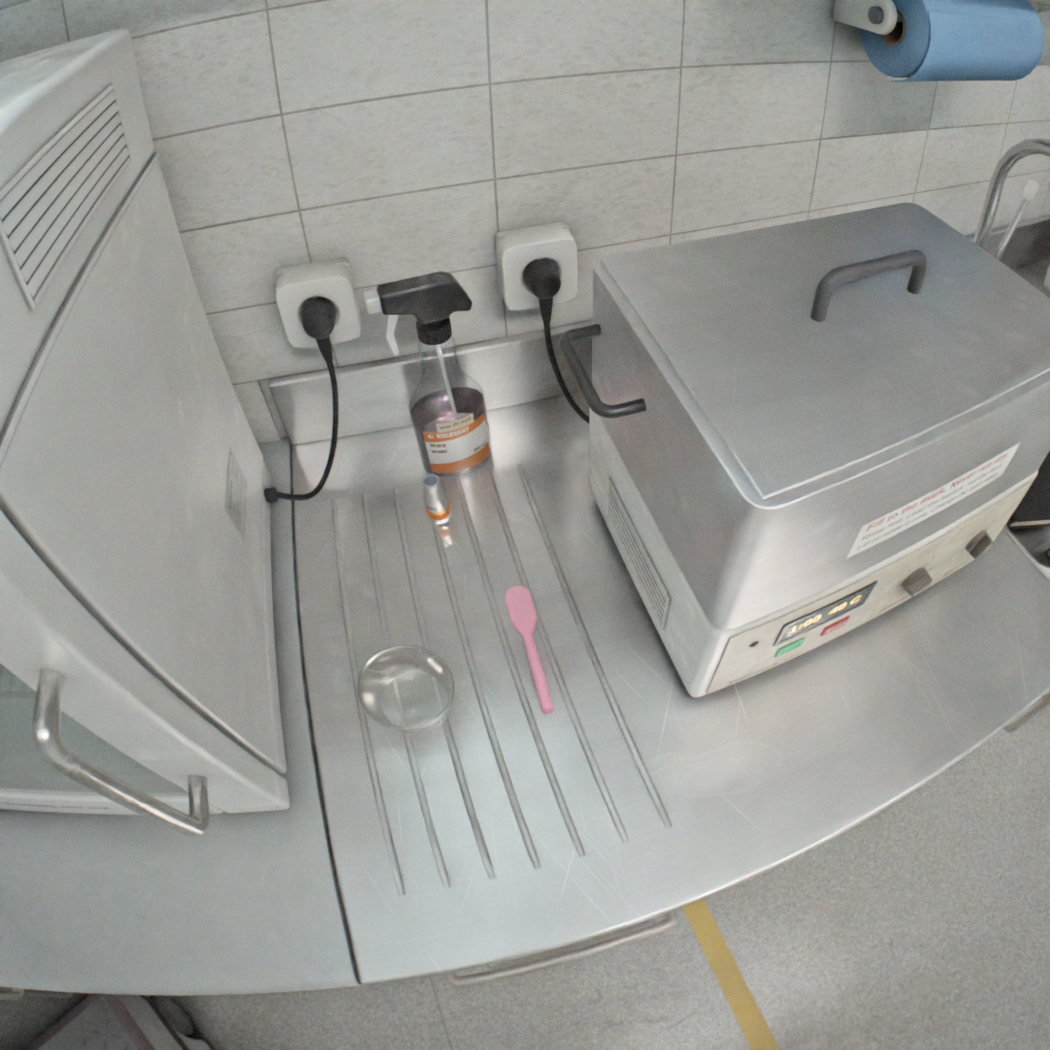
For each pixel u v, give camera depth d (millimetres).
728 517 352
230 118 541
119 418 320
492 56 603
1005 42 631
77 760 175
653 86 674
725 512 355
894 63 652
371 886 312
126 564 273
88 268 314
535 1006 612
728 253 540
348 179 612
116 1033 330
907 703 448
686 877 333
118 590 254
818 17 696
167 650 282
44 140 269
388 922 288
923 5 589
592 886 328
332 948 261
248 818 342
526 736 446
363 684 445
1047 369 401
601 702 477
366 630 527
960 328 448
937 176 892
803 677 488
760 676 493
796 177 798
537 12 596
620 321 483
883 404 383
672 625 479
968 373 403
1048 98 910
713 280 506
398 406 750
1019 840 785
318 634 515
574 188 702
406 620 542
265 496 610
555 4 598
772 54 701
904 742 415
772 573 366
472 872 334
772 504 324
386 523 642
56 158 279
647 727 455
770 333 448
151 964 210
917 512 407
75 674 199
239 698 354
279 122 561
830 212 848
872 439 358
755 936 724
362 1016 556
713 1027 568
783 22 685
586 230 733
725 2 652
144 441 349
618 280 505
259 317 647
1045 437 453
